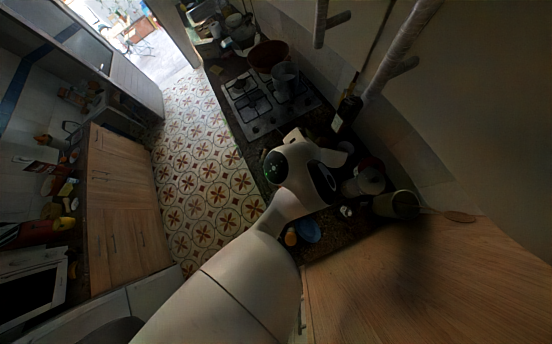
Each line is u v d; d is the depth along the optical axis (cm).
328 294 35.7
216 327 7.2
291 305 10.1
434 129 10.4
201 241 166.5
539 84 5.9
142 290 110.0
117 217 129.2
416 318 18.2
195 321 7.3
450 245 27.1
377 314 22.5
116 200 135.9
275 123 78.2
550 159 6.4
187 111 226.0
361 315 24.2
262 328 7.9
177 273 151.4
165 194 195.2
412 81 10.3
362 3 10.3
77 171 117.1
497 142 7.3
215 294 8.7
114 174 145.9
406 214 46.4
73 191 111.3
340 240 58.2
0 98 121.5
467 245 24.5
